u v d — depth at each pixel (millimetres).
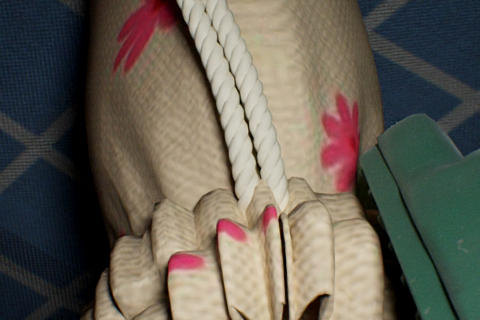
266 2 155
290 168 148
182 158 152
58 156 305
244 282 122
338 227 127
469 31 292
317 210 122
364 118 170
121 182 167
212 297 124
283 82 150
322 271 120
